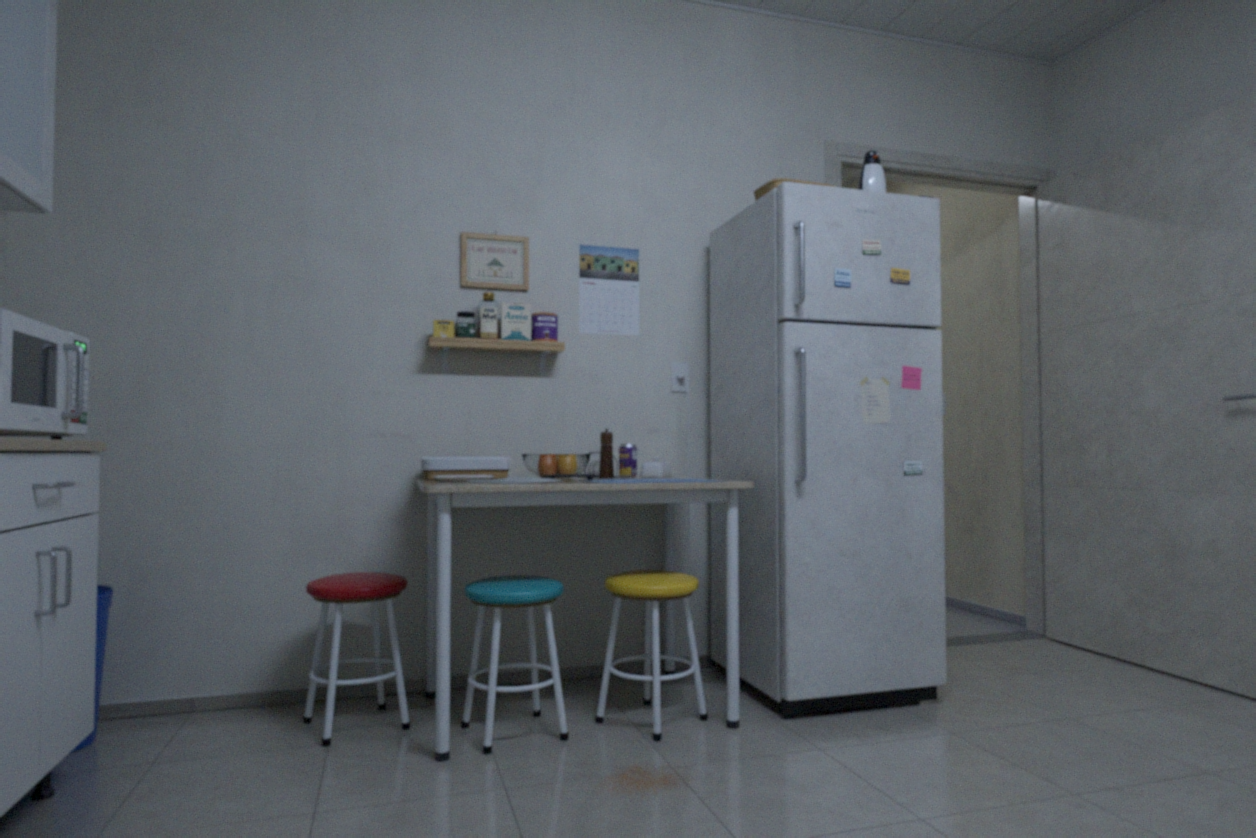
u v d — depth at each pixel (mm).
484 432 2902
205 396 2635
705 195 3192
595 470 3020
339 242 2776
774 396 2572
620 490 2357
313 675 2390
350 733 2392
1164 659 3030
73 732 1906
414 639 2805
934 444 2659
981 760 2180
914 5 3258
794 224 2518
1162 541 3042
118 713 2525
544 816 1845
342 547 2745
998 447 4050
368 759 2189
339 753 2233
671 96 3163
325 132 2774
